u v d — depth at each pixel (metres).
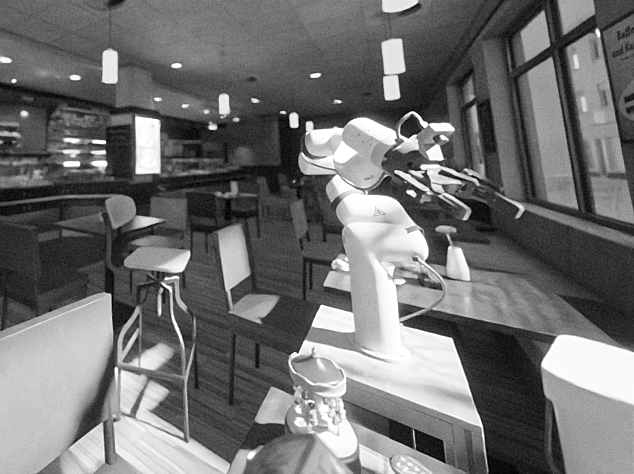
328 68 5.910
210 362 1.890
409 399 0.615
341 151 0.818
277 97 8.612
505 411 1.507
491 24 3.335
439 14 3.736
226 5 3.478
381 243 0.767
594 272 1.791
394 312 0.752
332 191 0.962
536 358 1.280
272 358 1.924
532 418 1.466
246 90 7.716
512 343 1.661
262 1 3.396
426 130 0.523
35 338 0.732
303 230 2.835
